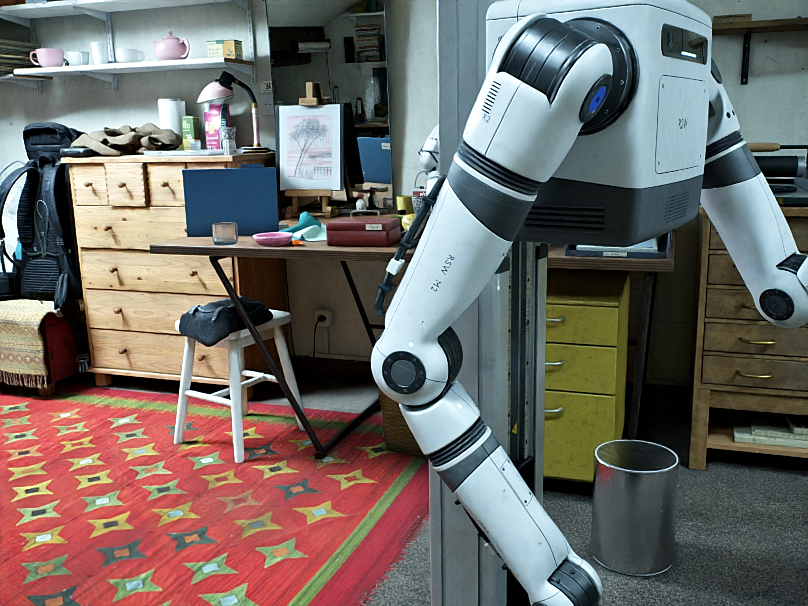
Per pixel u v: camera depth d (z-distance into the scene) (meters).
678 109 0.880
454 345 0.858
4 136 3.872
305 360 3.571
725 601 1.826
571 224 0.859
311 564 2.015
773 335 2.359
